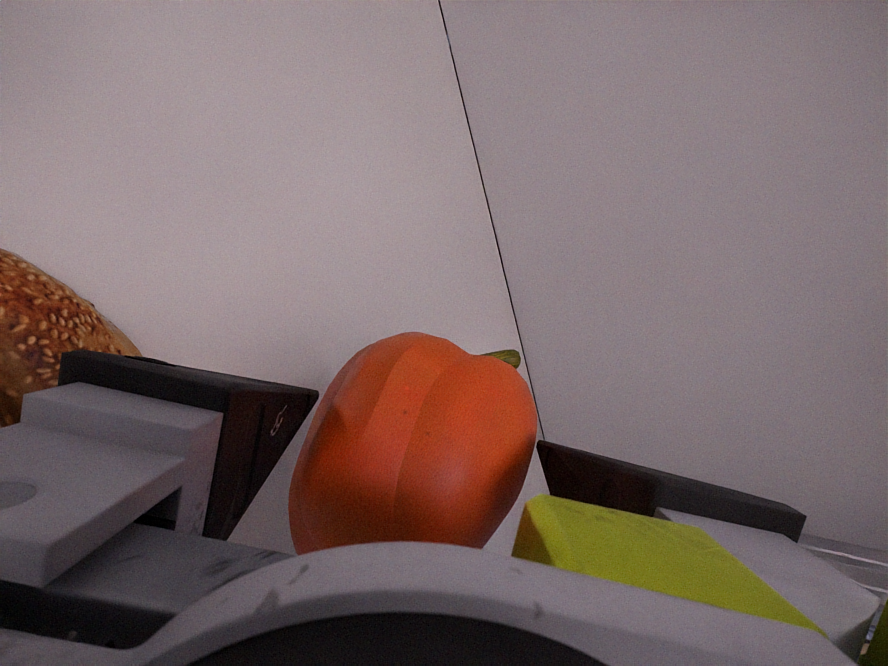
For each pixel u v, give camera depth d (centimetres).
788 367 28.2
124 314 15.2
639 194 28.9
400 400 10.4
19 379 11.0
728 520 6.3
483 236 35.7
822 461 29.5
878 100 20.7
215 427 5.8
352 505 9.1
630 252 31.0
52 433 5.0
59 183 13.8
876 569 29.2
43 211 13.5
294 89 21.1
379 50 26.1
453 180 32.3
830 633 5.0
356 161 24.3
